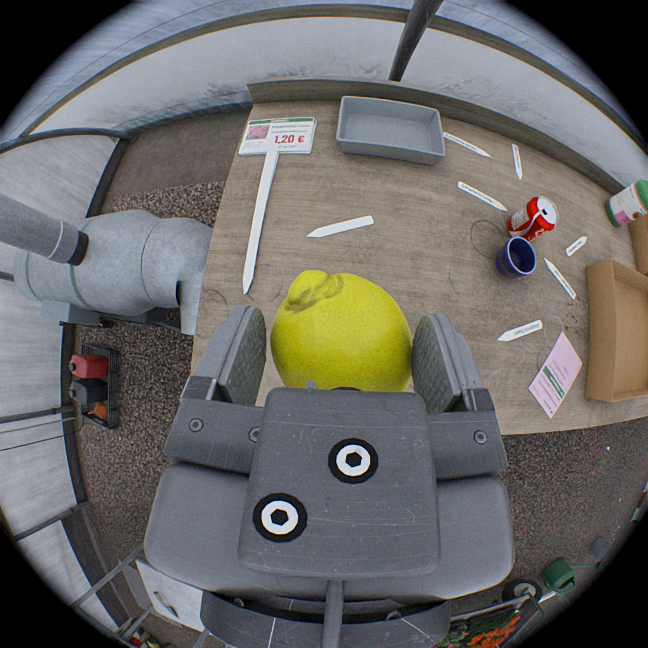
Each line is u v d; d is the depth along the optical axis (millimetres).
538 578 1004
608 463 1047
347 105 451
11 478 669
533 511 1110
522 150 440
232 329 105
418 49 567
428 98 417
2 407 744
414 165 457
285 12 385
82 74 362
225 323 109
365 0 307
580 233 416
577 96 364
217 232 478
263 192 470
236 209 478
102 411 1340
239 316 111
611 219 396
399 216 453
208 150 1446
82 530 1216
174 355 1359
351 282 126
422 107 415
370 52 669
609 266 327
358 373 116
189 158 1454
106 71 449
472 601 1065
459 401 83
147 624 1227
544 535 1068
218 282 470
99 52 288
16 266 730
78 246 620
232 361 95
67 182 1090
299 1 326
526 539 1088
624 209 329
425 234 447
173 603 762
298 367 121
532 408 406
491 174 444
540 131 371
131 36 294
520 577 1040
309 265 459
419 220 449
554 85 395
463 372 88
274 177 477
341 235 458
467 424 67
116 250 673
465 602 1072
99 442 1374
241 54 694
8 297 818
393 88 413
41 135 665
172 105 1182
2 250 708
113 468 1353
